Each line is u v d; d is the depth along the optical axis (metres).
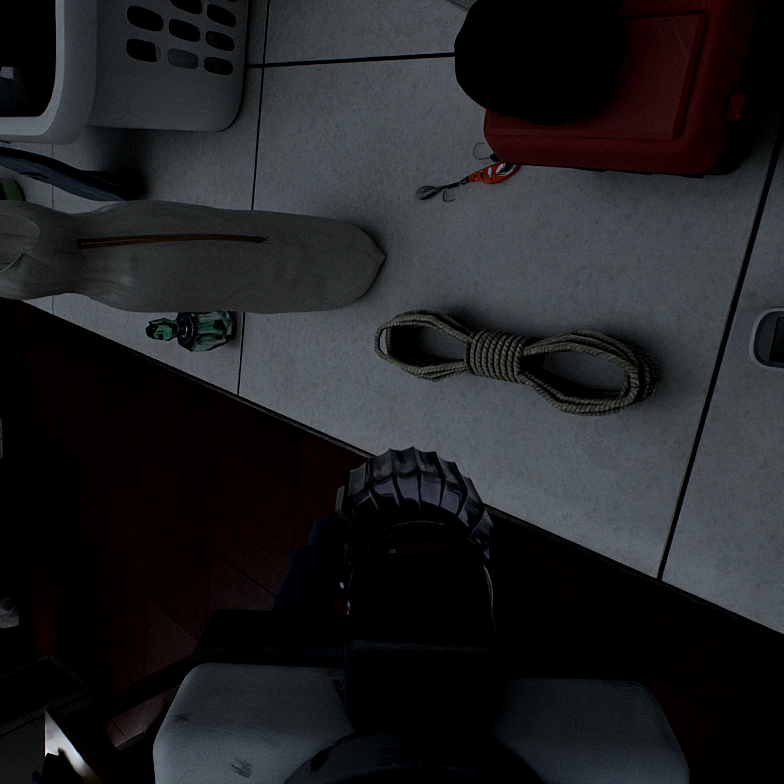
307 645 0.160
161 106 0.646
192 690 0.143
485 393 0.567
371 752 0.120
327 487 2.092
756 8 0.321
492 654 0.130
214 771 0.130
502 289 0.544
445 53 0.552
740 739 1.363
